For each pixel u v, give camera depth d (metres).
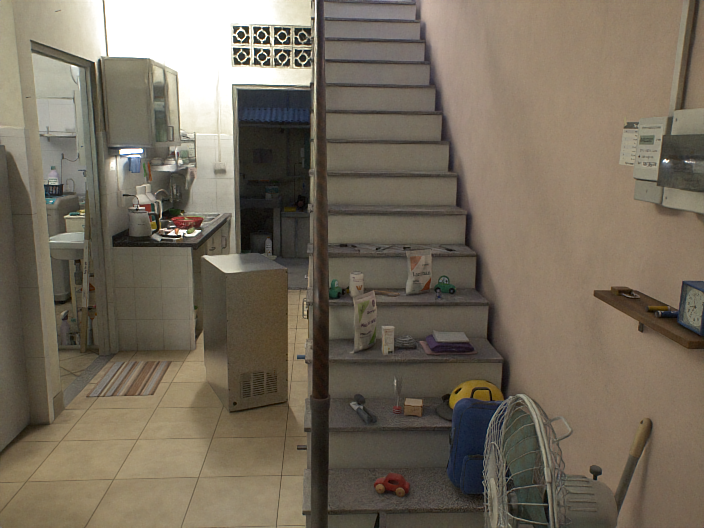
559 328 2.130
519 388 2.541
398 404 2.583
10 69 3.170
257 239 8.676
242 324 3.634
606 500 1.180
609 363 1.773
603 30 1.828
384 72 4.352
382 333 2.638
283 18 6.209
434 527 2.208
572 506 1.172
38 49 3.485
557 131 2.159
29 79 3.302
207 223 5.732
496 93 2.886
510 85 2.681
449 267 3.077
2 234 3.167
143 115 4.450
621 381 1.705
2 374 3.178
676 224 1.453
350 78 4.347
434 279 3.085
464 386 2.487
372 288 3.058
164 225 5.353
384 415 2.478
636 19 1.644
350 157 3.699
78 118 4.527
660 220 1.519
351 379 2.622
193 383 4.155
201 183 6.478
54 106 6.244
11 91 3.191
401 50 4.575
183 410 3.746
